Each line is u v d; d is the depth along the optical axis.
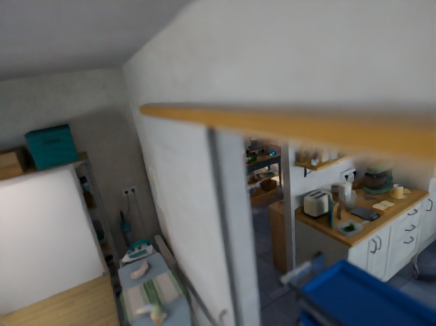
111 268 2.501
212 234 1.129
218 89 0.846
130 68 1.994
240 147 0.994
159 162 1.714
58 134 1.891
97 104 2.293
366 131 0.367
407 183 2.640
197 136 0.977
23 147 2.010
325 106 0.492
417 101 0.351
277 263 2.995
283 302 2.563
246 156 4.656
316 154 2.139
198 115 0.894
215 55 0.805
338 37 0.429
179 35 1.007
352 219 2.230
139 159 2.596
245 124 0.646
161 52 1.249
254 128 0.616
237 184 1.028
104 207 2.529
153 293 1.765
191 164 1.138
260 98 0.664
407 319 1.173
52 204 1.892
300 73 0.524
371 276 1.378
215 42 0.784
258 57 0.627
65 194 1.922
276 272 2.976
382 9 0.357
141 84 1.802
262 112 0.573
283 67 0.562
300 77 0.527
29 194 1.802
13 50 1.070
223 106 0.834
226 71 0.773
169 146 1.401
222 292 1.231
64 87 2.137
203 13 0.800
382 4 0.356
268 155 4.730
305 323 1.400
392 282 2.586
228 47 0.729
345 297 1.346
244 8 0.622
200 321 1.962
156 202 2.575
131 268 2.059
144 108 1.632
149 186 2.701
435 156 0.297
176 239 1.908
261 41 0.601
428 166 0.306
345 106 0.454
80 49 1.289
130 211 2.671
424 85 0.338
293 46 0.521
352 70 0.424
